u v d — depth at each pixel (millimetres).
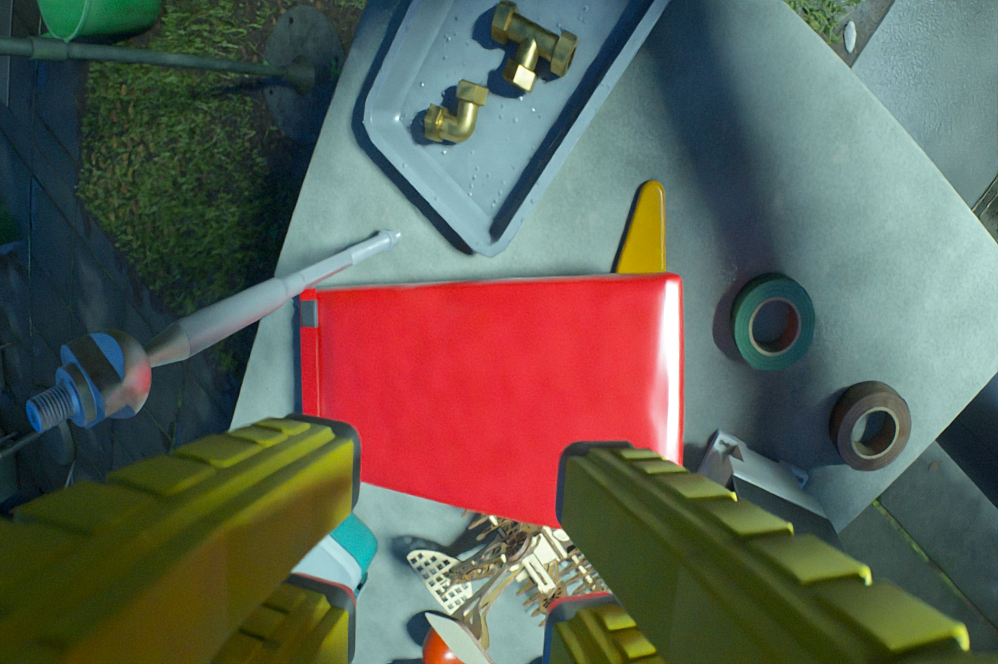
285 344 487
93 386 147
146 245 1688
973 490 982
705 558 50
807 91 280
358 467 85
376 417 364
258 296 239
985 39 752
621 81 317
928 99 821
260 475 60
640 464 78
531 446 299
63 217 1857
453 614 388
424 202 390
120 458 2241
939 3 767
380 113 359
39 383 2410
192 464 56
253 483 58
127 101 1524
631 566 60
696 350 351
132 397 160
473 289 321
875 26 825
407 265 412
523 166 353
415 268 410
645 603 56
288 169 1358
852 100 272
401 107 371
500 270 385
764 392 343
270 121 1344
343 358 381
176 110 1431
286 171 1374
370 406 367
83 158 1667
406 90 364
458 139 343
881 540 1098
